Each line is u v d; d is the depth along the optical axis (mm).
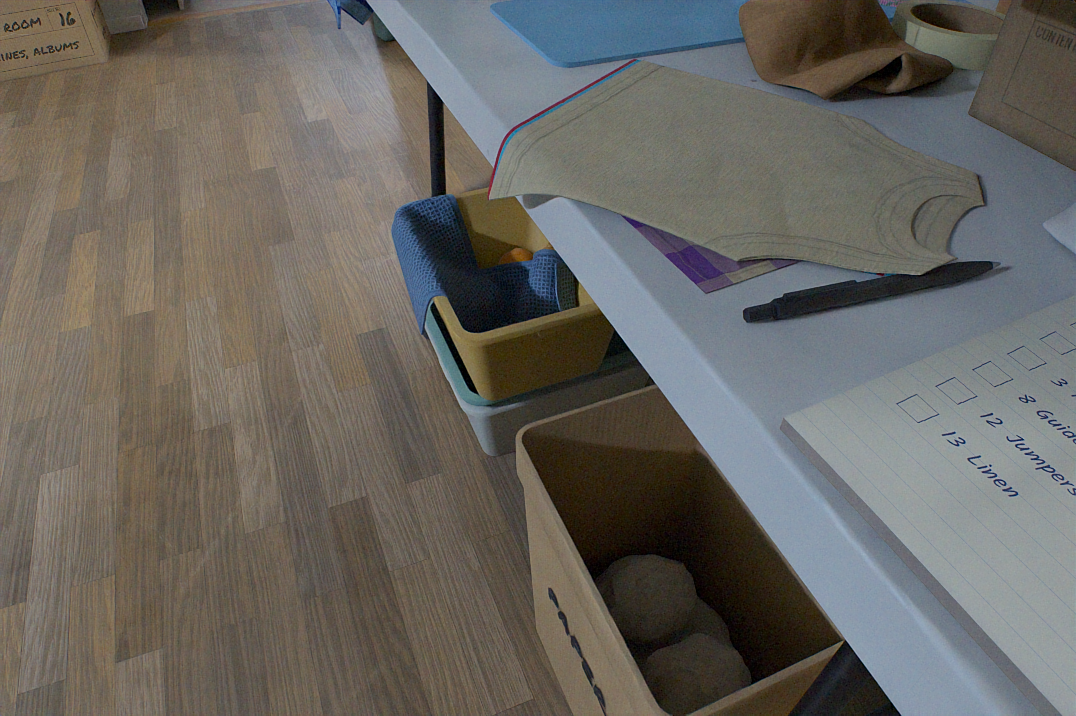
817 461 256
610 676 630
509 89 512
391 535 1091
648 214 376
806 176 407
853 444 257
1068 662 195
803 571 270
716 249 353
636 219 374
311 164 1965
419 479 1170
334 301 1515
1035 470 247
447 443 1226
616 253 360
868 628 240
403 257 1083
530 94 505
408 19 640
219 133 2120
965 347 295
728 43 580
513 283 1194
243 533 1093
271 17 2930
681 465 879
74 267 1617
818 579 261
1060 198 401
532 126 455
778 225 369
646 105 479
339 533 1093
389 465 1191
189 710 894
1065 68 411
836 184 400
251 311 1492
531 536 798
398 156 1993
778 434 271
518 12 629
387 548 1074
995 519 232
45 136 2136
